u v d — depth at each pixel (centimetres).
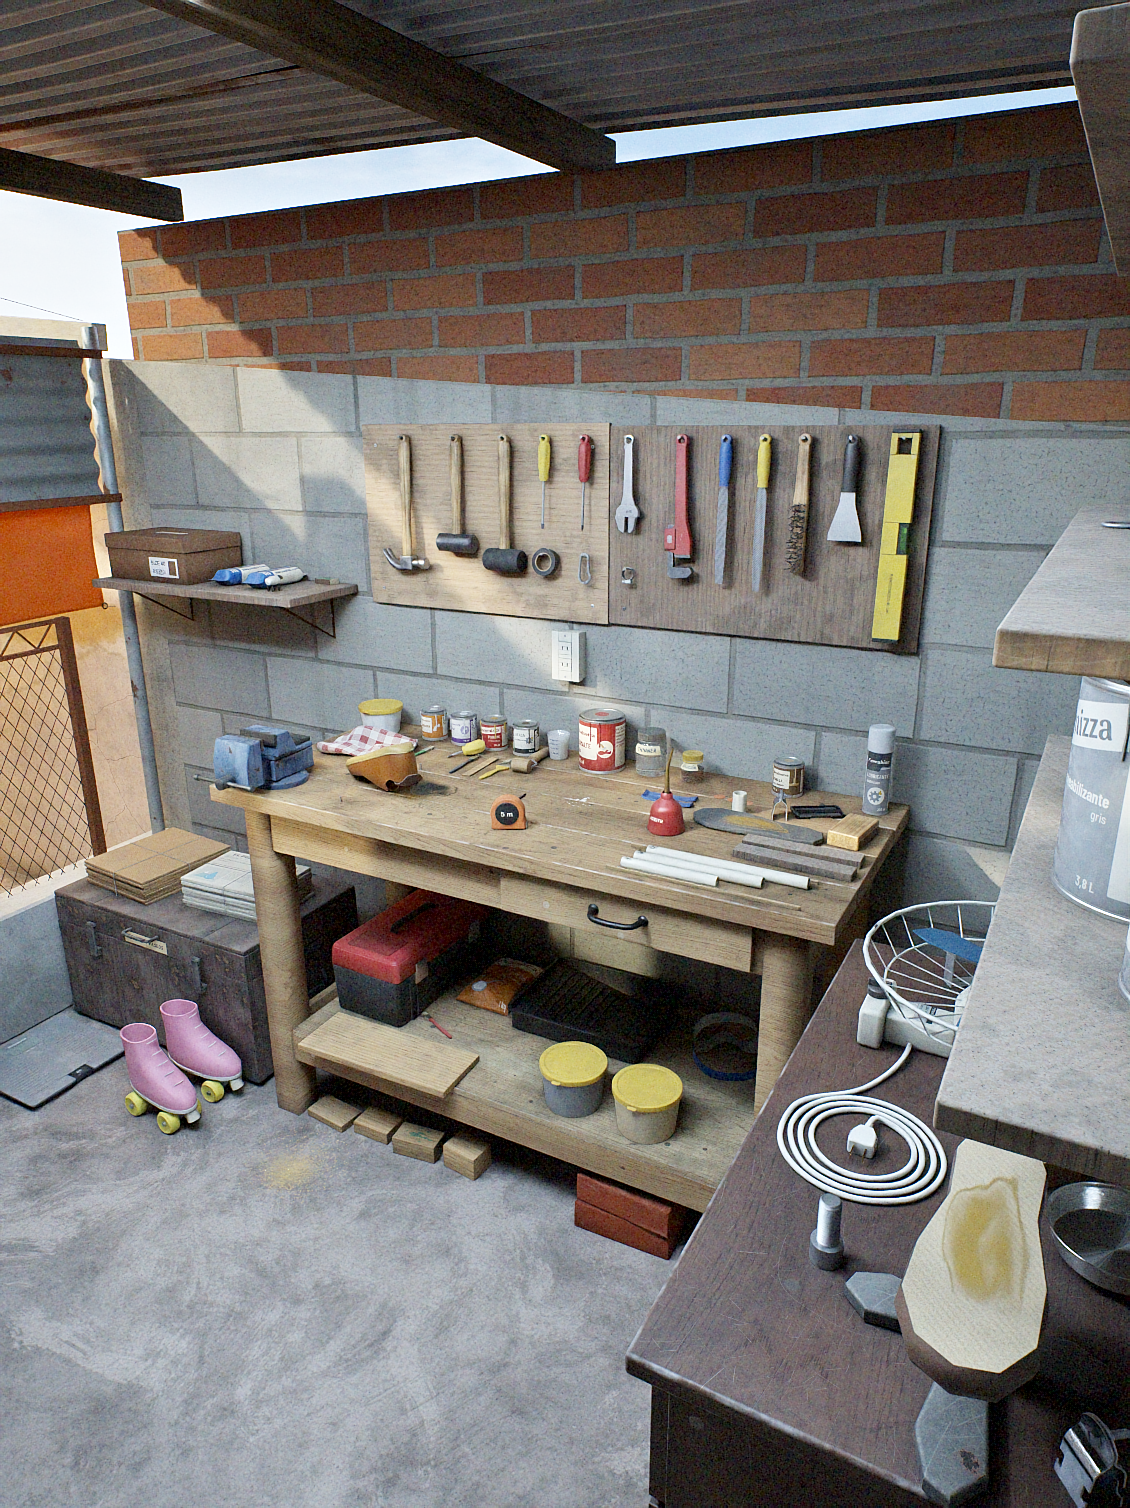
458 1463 166.8
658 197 203.0
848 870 177.3
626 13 150.5
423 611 258.8
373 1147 239.2
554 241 215.9
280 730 221.4
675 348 209.8
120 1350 187.6
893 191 182.8
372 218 235.5
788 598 210.1
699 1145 203.0
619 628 233.1
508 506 233.1
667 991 249.4
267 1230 215.0
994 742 200.0
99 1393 179.4
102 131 235.1
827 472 199.3
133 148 248.9
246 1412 175.7
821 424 199.1
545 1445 169.6
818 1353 83.5
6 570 275.5
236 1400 177.9
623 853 188.9
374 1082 233.7
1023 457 183.8
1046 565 72.9
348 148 248.3
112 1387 180.5
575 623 238.3
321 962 274.3
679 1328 85.9
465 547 239.1
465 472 239.2
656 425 213.7
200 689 307.7
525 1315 194.2
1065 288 174.4
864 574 201.4
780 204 192.5
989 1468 74.3
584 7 146.4
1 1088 257.1
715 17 150.1
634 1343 84.6
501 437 228.3
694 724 230.6
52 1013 292.1
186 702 312.4
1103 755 81.2
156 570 271.0
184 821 329.0
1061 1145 58.4
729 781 225.4
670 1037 238.2
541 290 220.4
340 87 196.1
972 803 205.4
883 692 207.9
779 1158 105.4
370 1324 192.5
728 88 185.9
